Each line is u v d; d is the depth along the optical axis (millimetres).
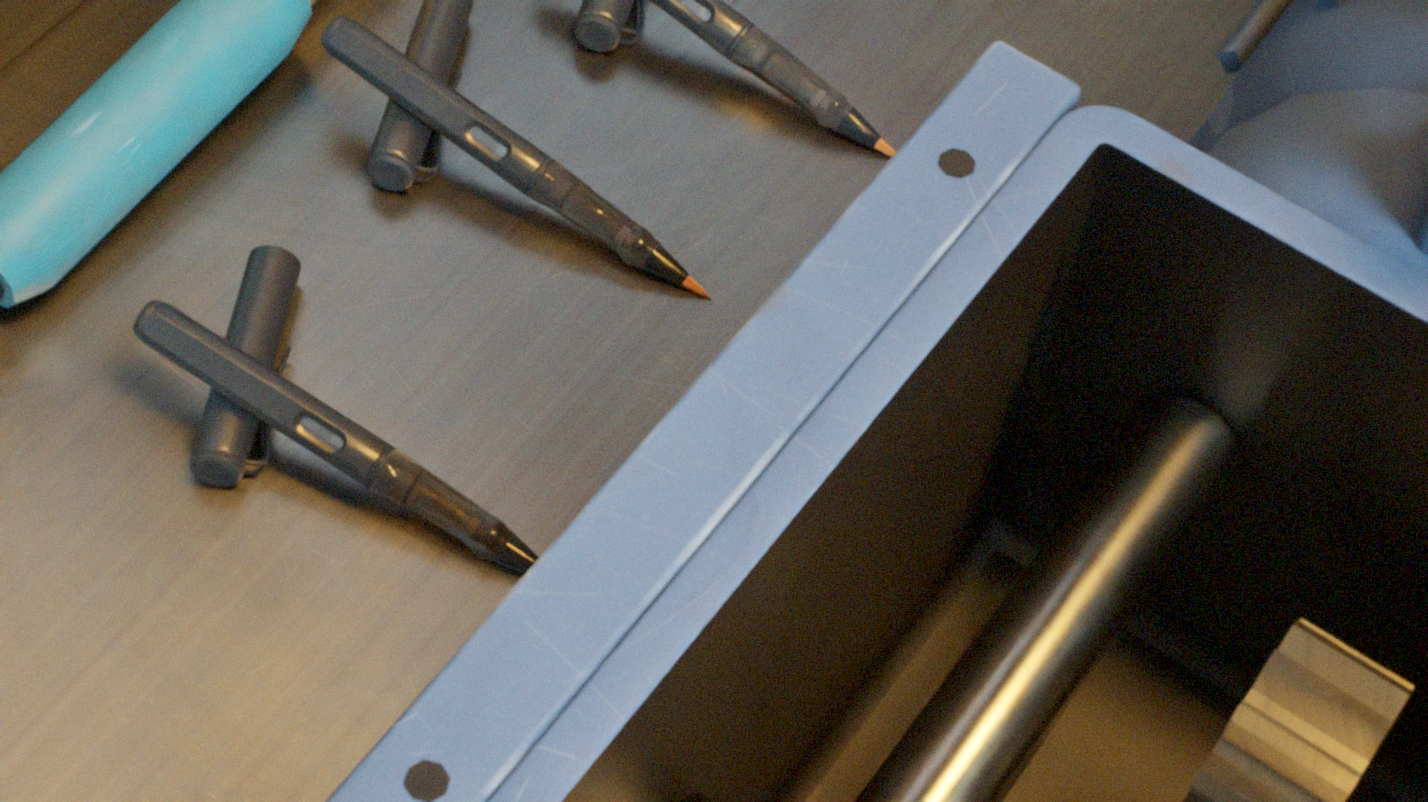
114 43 734
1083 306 552
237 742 612
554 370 679
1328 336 511
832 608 527
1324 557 560
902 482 521
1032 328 553
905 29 756
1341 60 557
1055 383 577
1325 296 504
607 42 738
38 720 612
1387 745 593
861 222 495
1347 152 525
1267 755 485
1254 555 575
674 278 693
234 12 700
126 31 737
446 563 643
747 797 556
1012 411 584
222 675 622
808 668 539
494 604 637
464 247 700
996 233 496
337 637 629
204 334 644
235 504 649
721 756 511
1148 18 764
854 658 577
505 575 642
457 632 632
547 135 724
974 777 496
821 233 710
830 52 749
